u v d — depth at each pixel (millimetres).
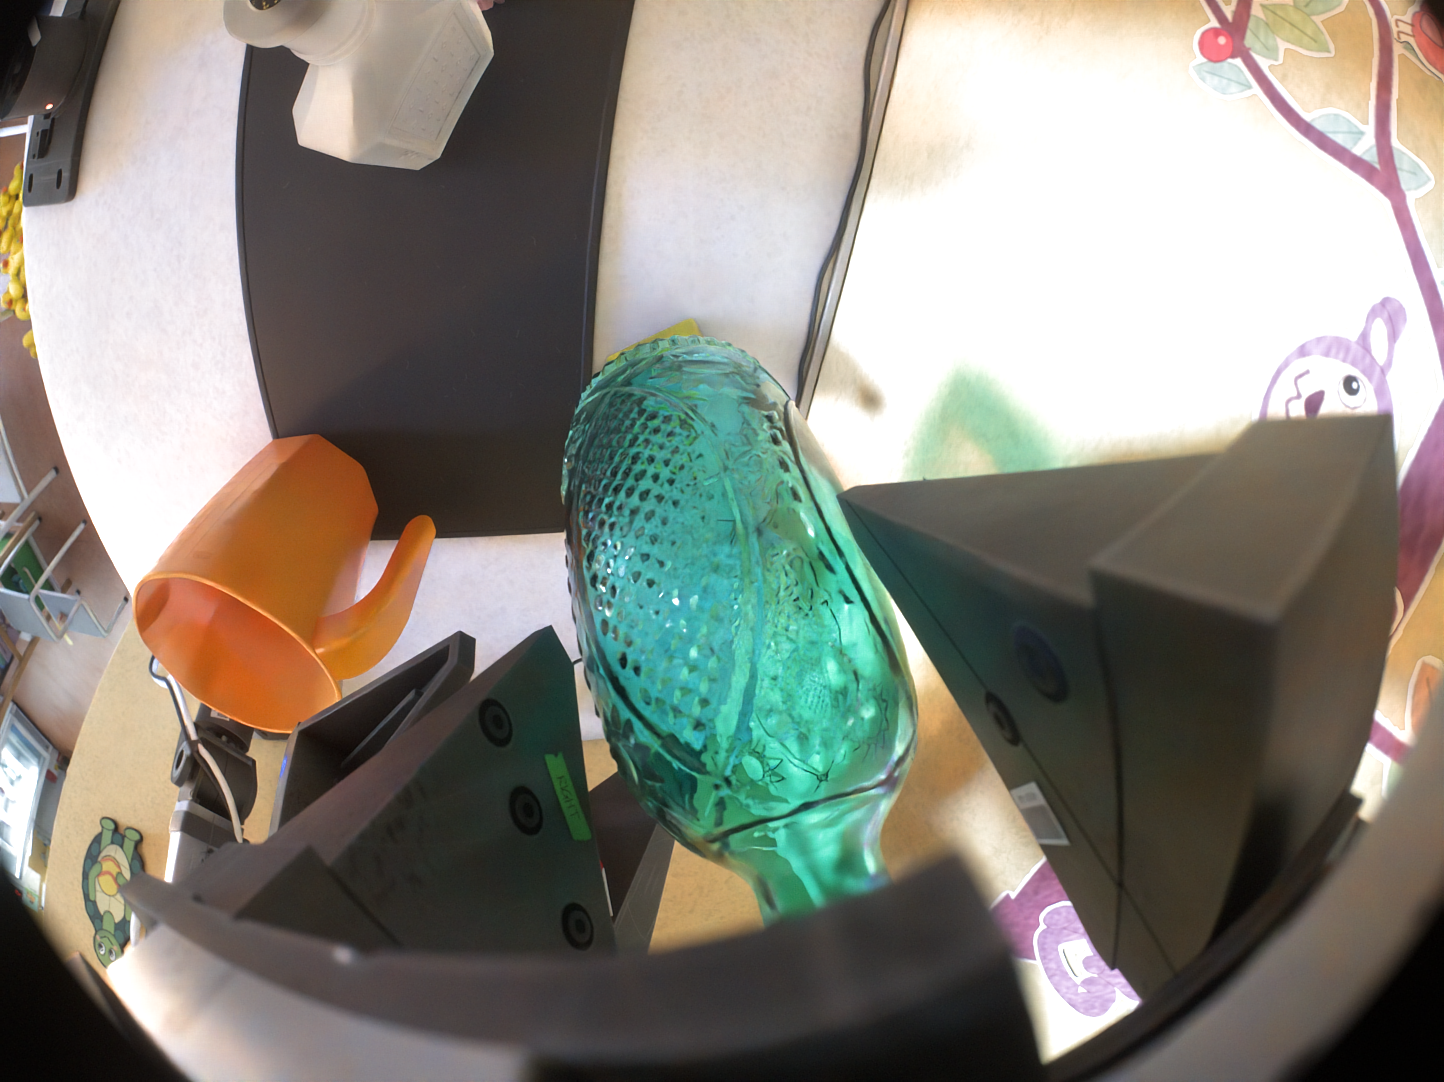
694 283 267
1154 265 115
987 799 177
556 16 160
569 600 365
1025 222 165
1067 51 121
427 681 101
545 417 278
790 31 198
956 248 204
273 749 333
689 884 371
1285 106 51
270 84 115
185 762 167
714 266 265
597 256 239
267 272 168
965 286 202
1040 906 132
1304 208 59
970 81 174
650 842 126
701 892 365
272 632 195
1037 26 129
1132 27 90
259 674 172
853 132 242
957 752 200
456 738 54
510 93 176
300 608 146
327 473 212
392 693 98
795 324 303
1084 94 122
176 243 129
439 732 55
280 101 124
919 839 215
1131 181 116
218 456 200
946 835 197
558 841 60
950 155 198
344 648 152
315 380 210
